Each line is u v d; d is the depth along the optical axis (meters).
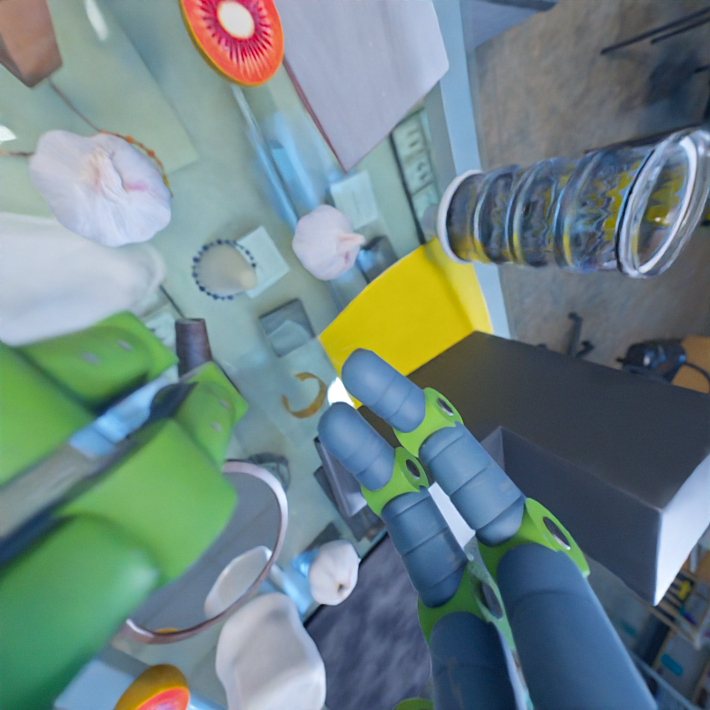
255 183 0.667
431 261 0.355
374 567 0.420
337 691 0.434
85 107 0.523
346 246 0.242
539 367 0.334
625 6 1.910
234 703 0.296
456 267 0.378
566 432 0.266
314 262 0.248
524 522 0.084
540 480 0.277
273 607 0.336
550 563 0.076
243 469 0.283
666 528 0.221
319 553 0.356
